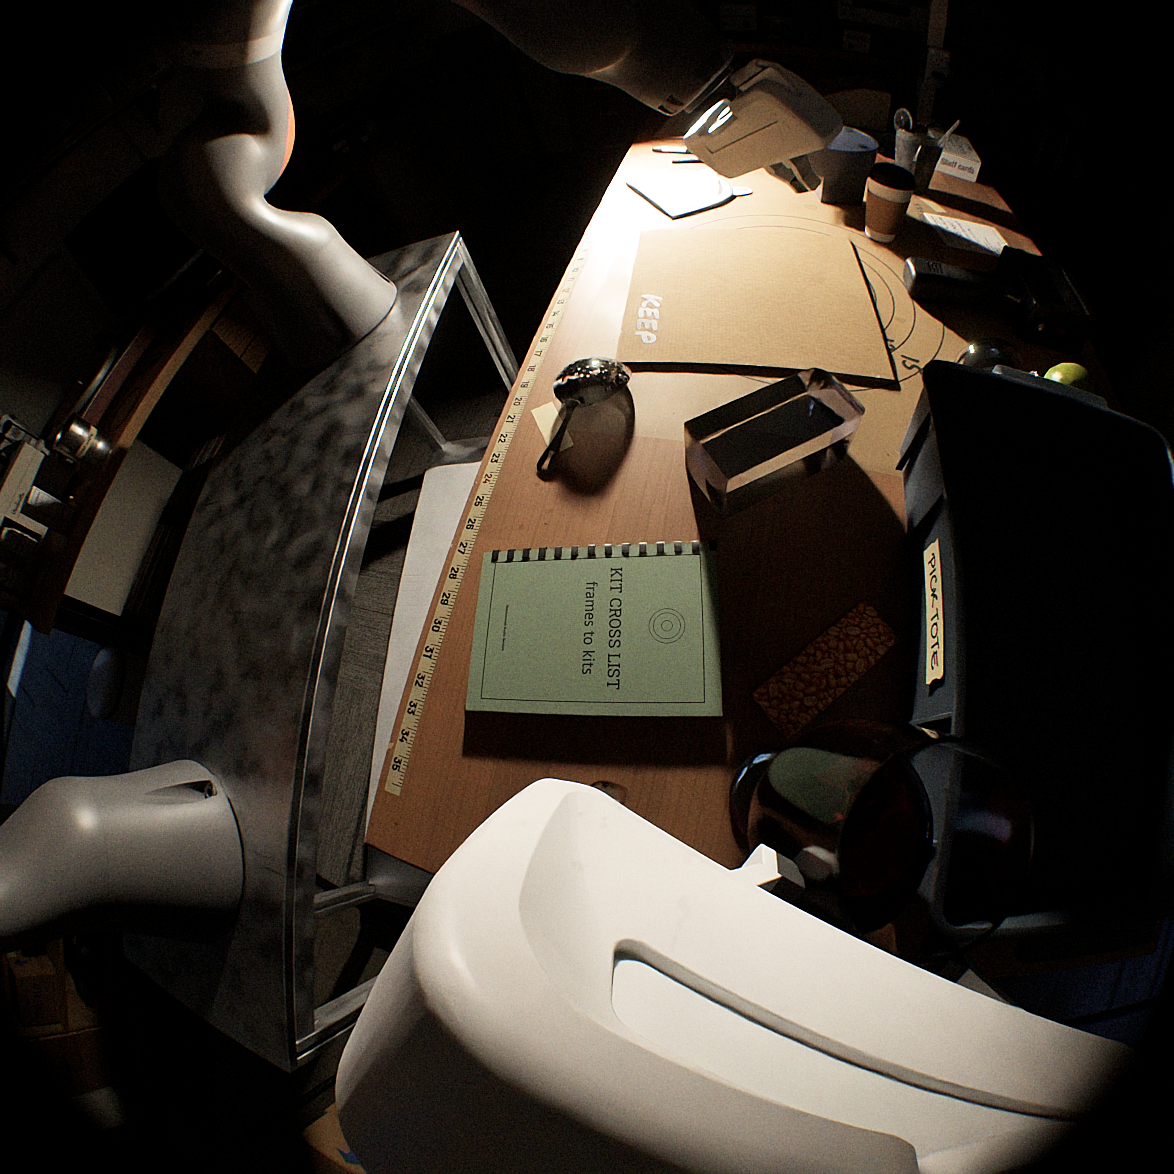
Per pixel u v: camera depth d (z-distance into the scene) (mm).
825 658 321
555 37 206
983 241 464
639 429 438
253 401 697
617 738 346
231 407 1303
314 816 457
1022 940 163
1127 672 259
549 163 2426
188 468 1298
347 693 1366
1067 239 1471
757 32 1260
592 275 545
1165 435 810
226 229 422
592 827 79
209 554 581
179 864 341
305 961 392
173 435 1359
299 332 625
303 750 453
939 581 267
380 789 365
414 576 1161
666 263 523
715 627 352
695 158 634
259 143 372
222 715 479
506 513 434
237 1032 331
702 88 255
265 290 552
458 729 371
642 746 340
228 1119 837
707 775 324
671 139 703
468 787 353
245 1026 334
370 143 1191
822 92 615
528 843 59
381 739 1027
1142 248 856
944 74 492
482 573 407
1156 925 171
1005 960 217
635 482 419
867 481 376
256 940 373
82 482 750
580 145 1803
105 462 737
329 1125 628
